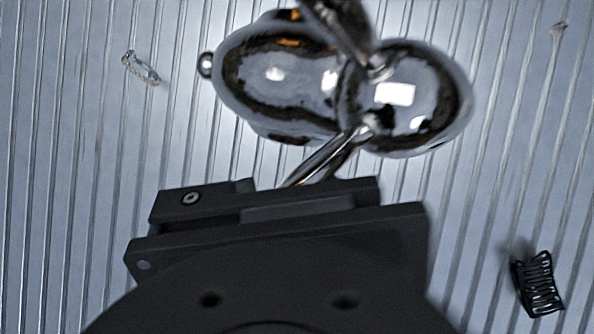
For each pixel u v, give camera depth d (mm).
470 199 579
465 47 543
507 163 560
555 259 576
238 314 55
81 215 611
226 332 53
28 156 604
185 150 588
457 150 569
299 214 143
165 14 563
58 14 573
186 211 150
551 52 538
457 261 587
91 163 599
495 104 551
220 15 559
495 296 595
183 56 569
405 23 556
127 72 583
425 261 145
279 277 60
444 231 578
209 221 157
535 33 538
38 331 642
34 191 611
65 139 597
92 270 622
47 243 628
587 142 550
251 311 56
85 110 589
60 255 622
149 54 572
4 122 600
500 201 567
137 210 616
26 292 647
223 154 584
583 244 572
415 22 543
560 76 540
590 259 570
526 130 552
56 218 614
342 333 53
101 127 603
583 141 558
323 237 135
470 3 536
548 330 587
